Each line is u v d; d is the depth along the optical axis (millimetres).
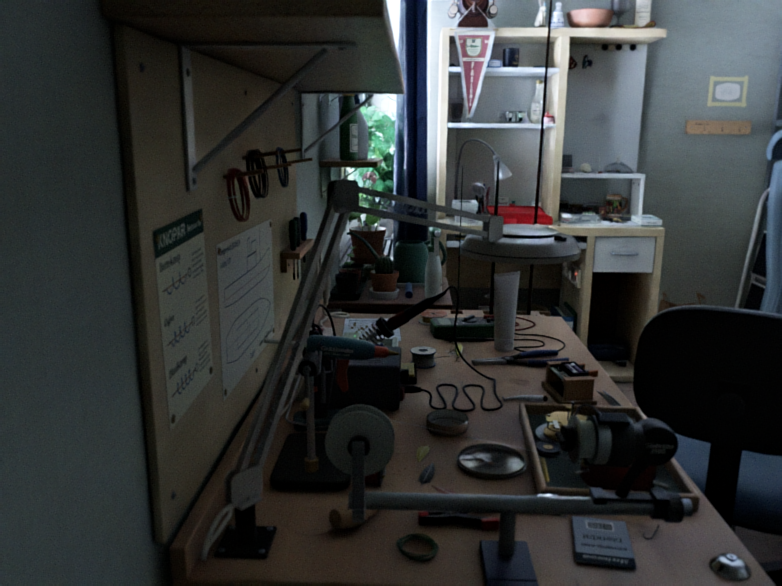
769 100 3465
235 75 890
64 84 478
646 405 1364
